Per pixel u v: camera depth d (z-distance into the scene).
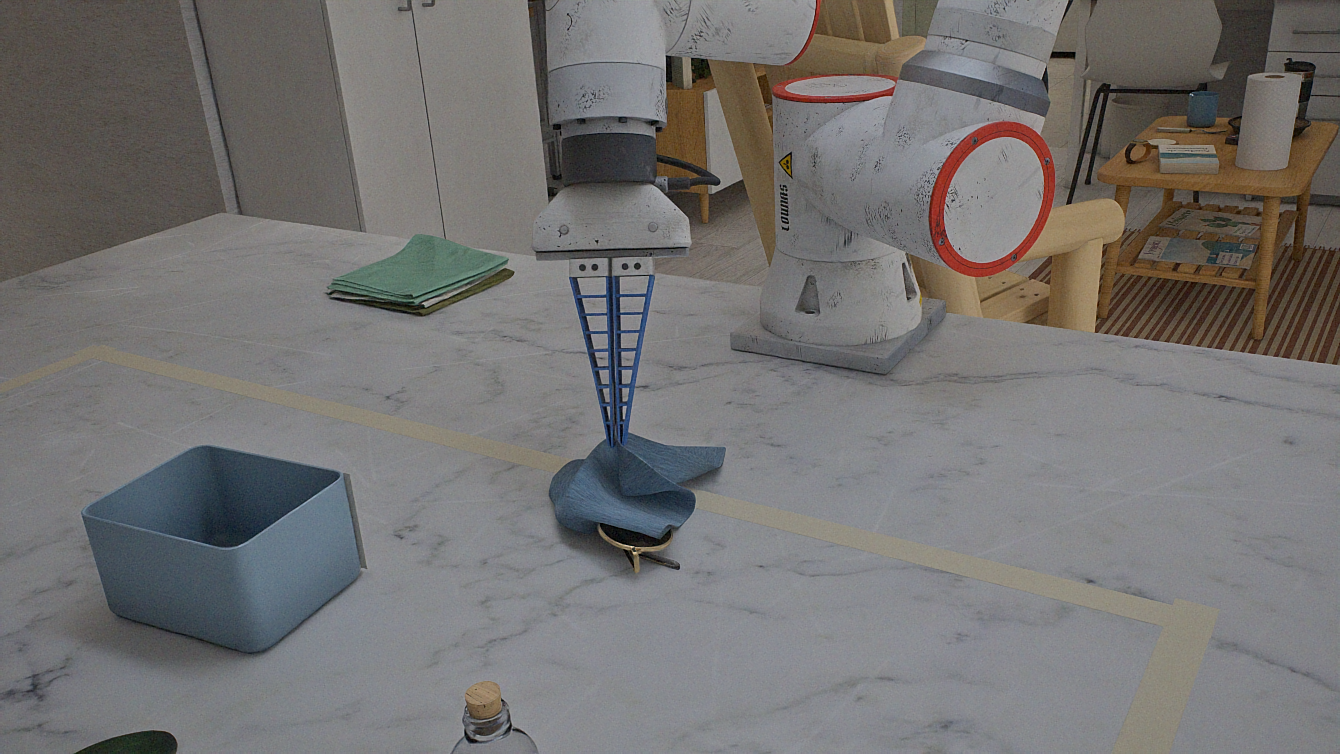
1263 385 0.950
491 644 0.695
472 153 3.209
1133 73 4.088
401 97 2.959
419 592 0.750
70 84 3.327
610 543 0.789
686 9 0.776
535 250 0.789
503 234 3.373
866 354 1.015
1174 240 3.446
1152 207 4.357
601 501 0.788
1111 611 0.688
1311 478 0.813
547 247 0.784
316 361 1.125
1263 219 3.072
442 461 0.916
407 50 2.950
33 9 3.288
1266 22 4.628
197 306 1.295
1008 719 0.609
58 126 3.438
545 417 0.978
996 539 0.765
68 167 3.490
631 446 0.817
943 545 0.762
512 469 0.896
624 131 0.762
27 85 3.445
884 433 0.913
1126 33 4.025
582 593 0.737
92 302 1.330
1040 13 0.854
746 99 2.656
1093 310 2.476
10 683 0.692
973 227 0.874
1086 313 2.469
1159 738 0.590
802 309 1.049
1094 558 0.739
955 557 0.748
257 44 2.896
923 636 0.676
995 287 2.654
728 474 0.868
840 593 0.720
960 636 0.674
